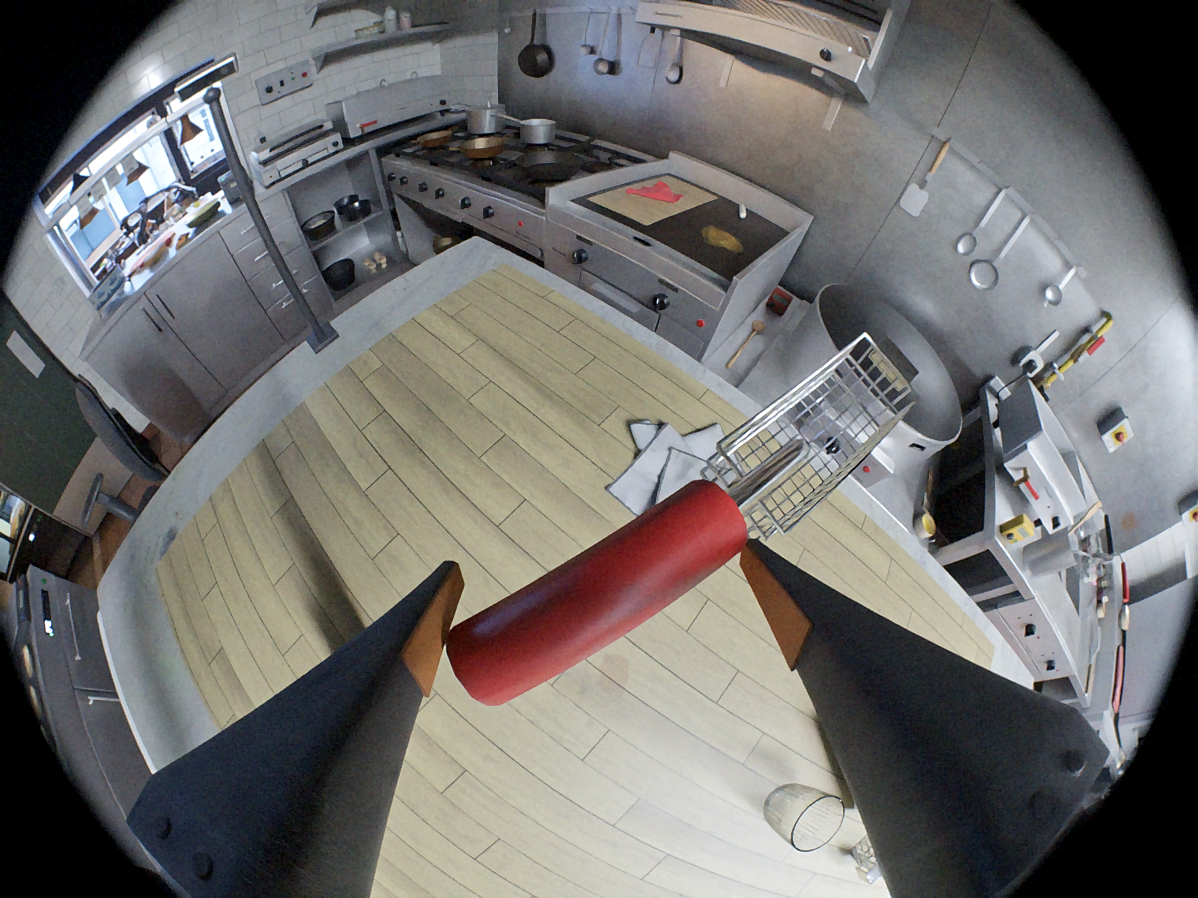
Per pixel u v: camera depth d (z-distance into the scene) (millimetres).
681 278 775
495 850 245
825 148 756
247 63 457
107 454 806
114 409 452
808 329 832
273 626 331
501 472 480
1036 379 619
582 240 884
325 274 1612
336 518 418
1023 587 466
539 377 562
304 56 665
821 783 300
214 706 244
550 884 226
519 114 1358
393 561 405
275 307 1303
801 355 863
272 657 311
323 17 534
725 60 702
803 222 944
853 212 852
